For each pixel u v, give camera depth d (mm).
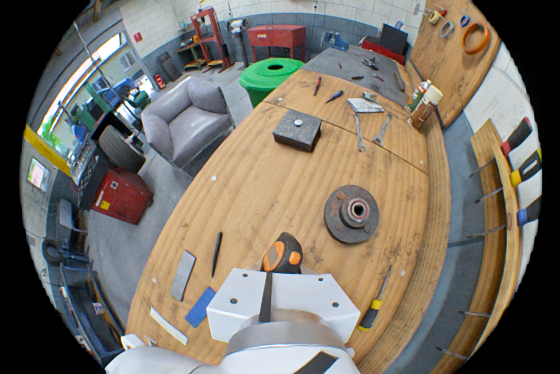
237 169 398
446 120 281
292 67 933
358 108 470
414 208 314
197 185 385
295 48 1943
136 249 1087
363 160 388
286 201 353
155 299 235
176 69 2622
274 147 421
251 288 113
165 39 1857
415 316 133
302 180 373
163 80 2631
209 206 357
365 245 293
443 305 93
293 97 520
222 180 387
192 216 347
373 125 446
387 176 362
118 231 1169
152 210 1294
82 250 900
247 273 142
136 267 990
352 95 523
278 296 104
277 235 320
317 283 129
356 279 262
